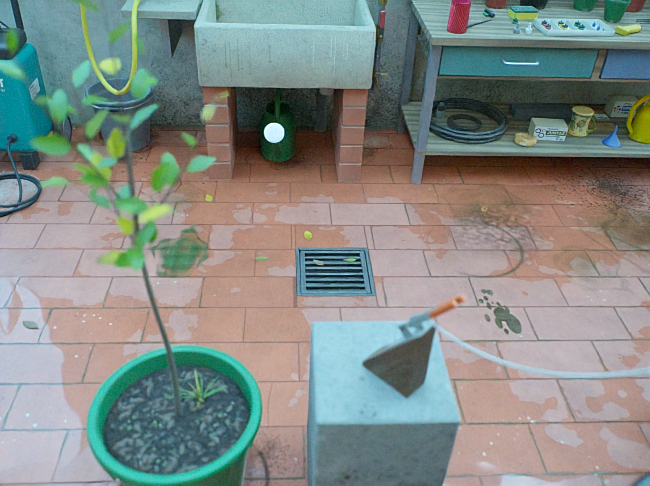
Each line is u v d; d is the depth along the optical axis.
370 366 1.199
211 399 1.318
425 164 2.671
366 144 2.793
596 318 1.943
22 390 1.641
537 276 2.097
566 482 1.486
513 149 2.488
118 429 1.249
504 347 1.830
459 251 2.191
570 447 1.564
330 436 1.134
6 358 1.726
